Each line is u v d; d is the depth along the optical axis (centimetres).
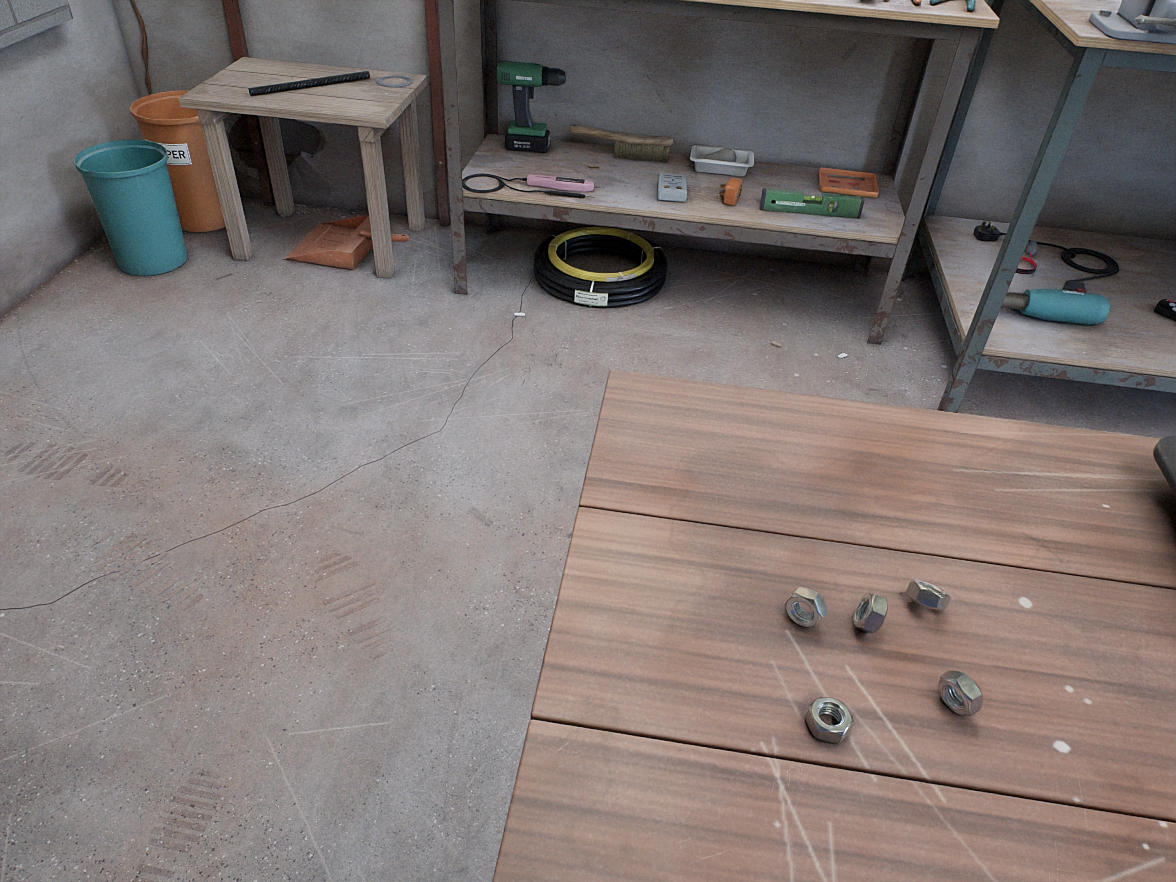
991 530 42.5
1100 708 34.9
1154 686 35.8
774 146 239.8
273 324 219.5
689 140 242.3
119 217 222.6
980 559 41.0
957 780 32.1
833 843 30.1
